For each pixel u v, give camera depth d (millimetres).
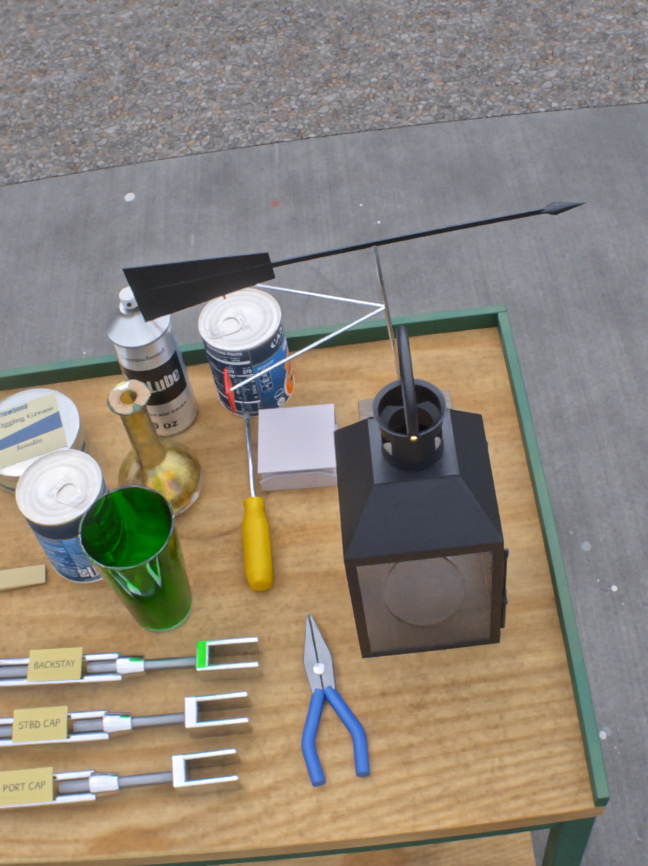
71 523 1063
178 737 1036
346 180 2747
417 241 2592
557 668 1037
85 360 1298
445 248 2570
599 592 2010
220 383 1225
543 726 1004
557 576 1067
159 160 2877
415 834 964
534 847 1746
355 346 1299
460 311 1281
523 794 968
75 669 1059
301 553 1143
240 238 2661
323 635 1085
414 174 2735
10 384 1310
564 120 2810
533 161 2723
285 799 989
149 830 983
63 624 1121
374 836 961
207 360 1305
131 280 974
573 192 2642
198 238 2678
